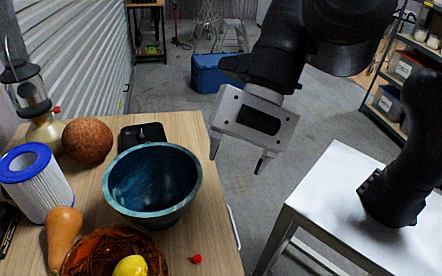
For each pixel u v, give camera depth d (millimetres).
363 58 287
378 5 208
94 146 526
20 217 450
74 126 513
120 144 647
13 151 407
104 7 1750
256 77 350
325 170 732
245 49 3472
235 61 373
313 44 303
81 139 509
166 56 3433
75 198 503
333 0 222
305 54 338
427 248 530
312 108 2613
